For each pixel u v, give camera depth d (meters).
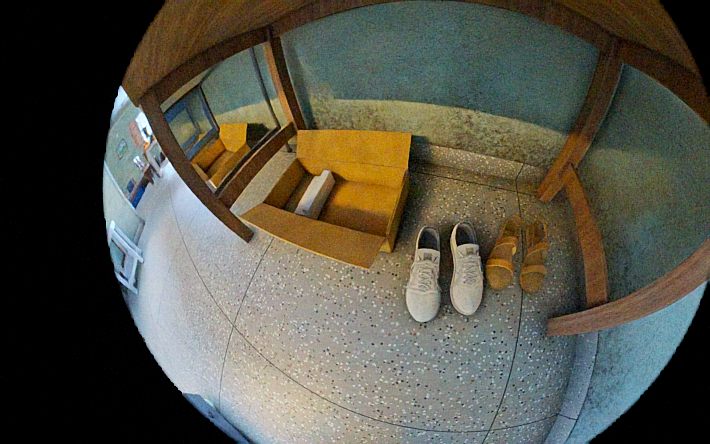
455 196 0.681
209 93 0.749
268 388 0.167
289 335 0.329
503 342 0.333
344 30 0.440
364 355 0.326
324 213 0.626
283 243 0.539
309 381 0.238
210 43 0.151
